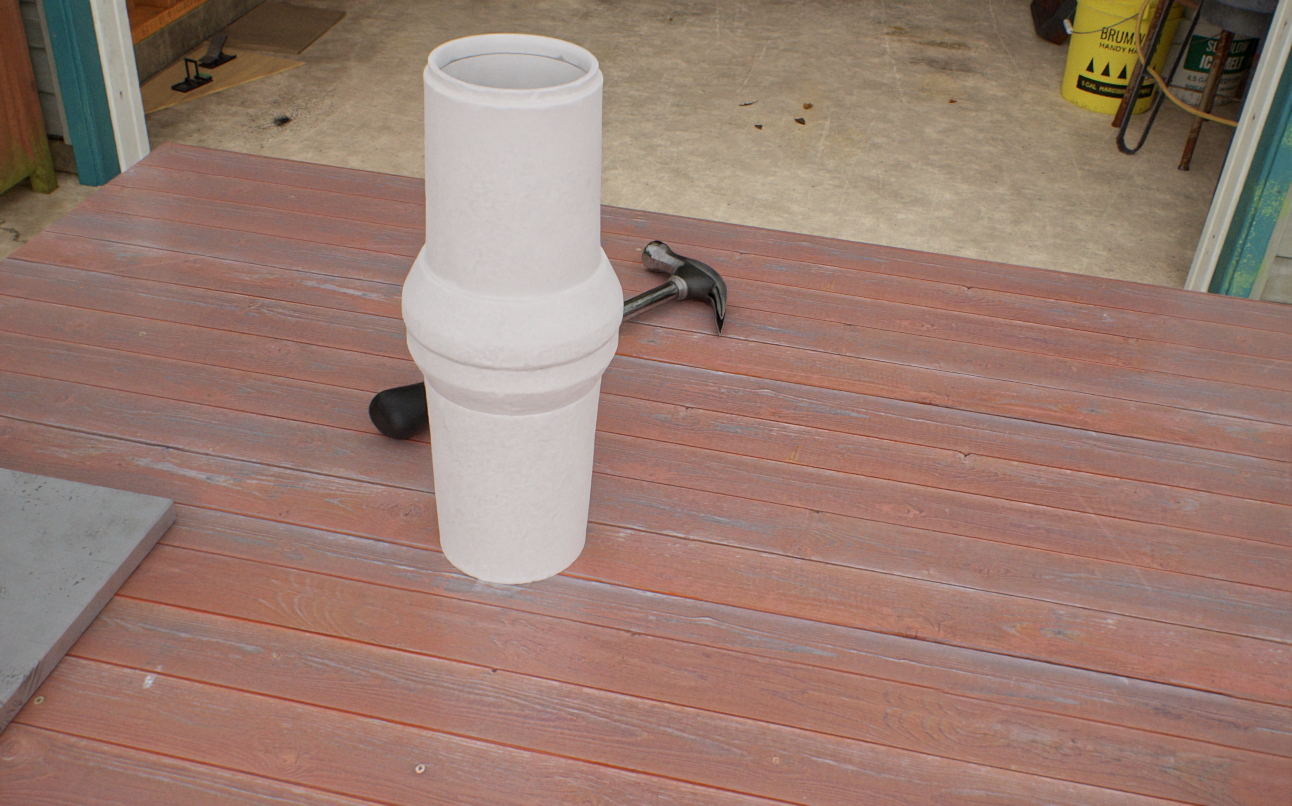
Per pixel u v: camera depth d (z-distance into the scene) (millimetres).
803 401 928
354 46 3795
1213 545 820
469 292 640
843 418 913
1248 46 3762
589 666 697
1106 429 924
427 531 781
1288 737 687
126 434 843
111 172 2935
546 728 659
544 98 590
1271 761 672
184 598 720
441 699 670
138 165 1185
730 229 1154
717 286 1017
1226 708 702
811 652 717
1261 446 918
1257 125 2466
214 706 656
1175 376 992
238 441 844
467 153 601
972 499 844
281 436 852
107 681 666
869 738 667
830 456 874
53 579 703
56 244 1050
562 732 657
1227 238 2587
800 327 1016
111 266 1026
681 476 844
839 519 817
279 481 812
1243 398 971
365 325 976
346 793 617
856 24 4293
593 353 668
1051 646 733
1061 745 672
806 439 889
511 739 651
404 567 753
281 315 980
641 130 3397
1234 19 3032
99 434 841
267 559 751
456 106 592
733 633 725
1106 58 3649
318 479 817
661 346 979
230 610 714
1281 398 975
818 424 905
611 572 761
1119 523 833
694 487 835
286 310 987
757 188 3137
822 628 733
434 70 599
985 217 3084
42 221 2755
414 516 792
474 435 685
